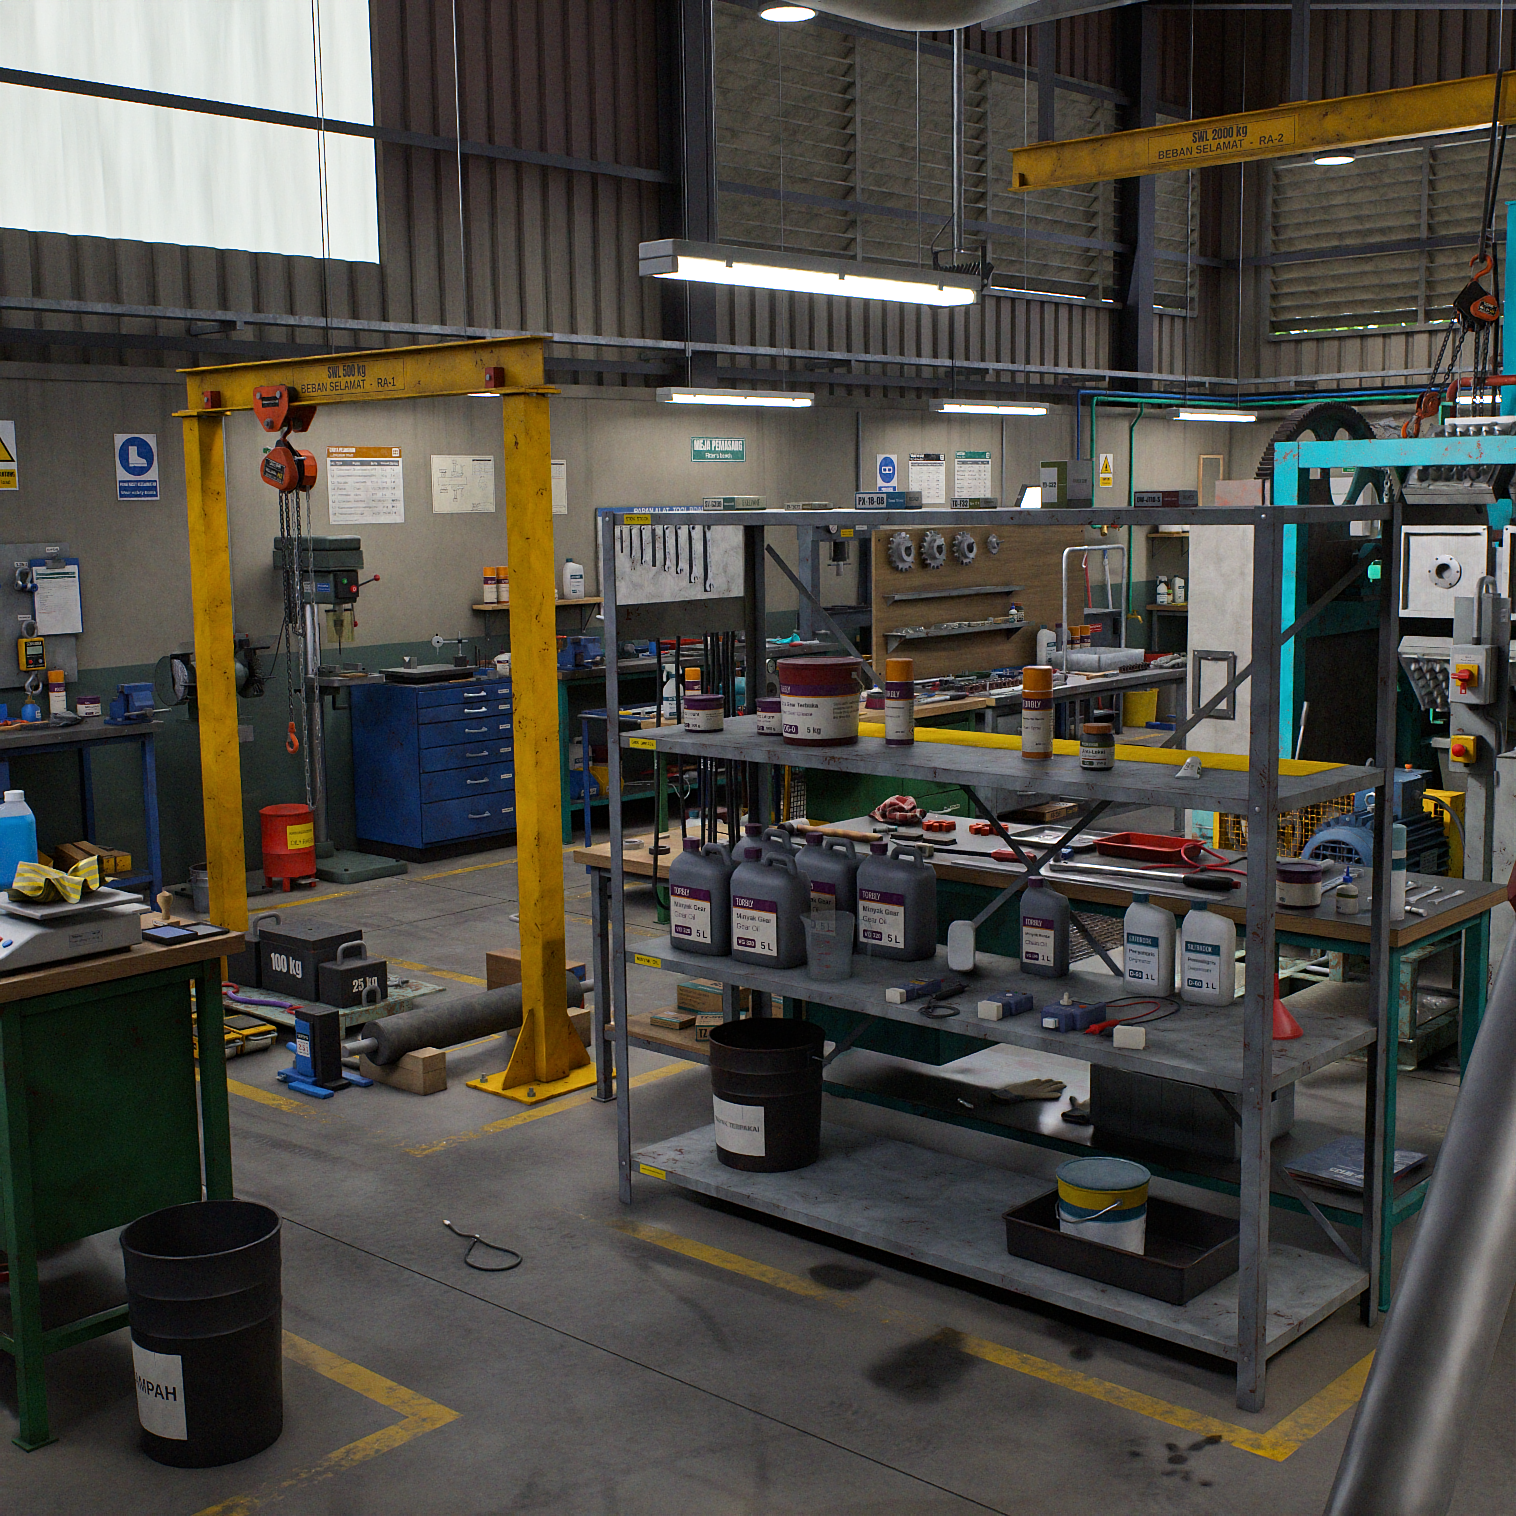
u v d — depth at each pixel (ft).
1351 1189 14.365
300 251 31.713
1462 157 49.119
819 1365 13.142
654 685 37.431
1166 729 47.154
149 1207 12.809
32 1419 12.146
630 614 15.803
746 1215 15.893
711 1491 11.505
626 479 36.438
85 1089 12.395
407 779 31.327
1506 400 29.563
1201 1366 13.039
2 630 27.513
